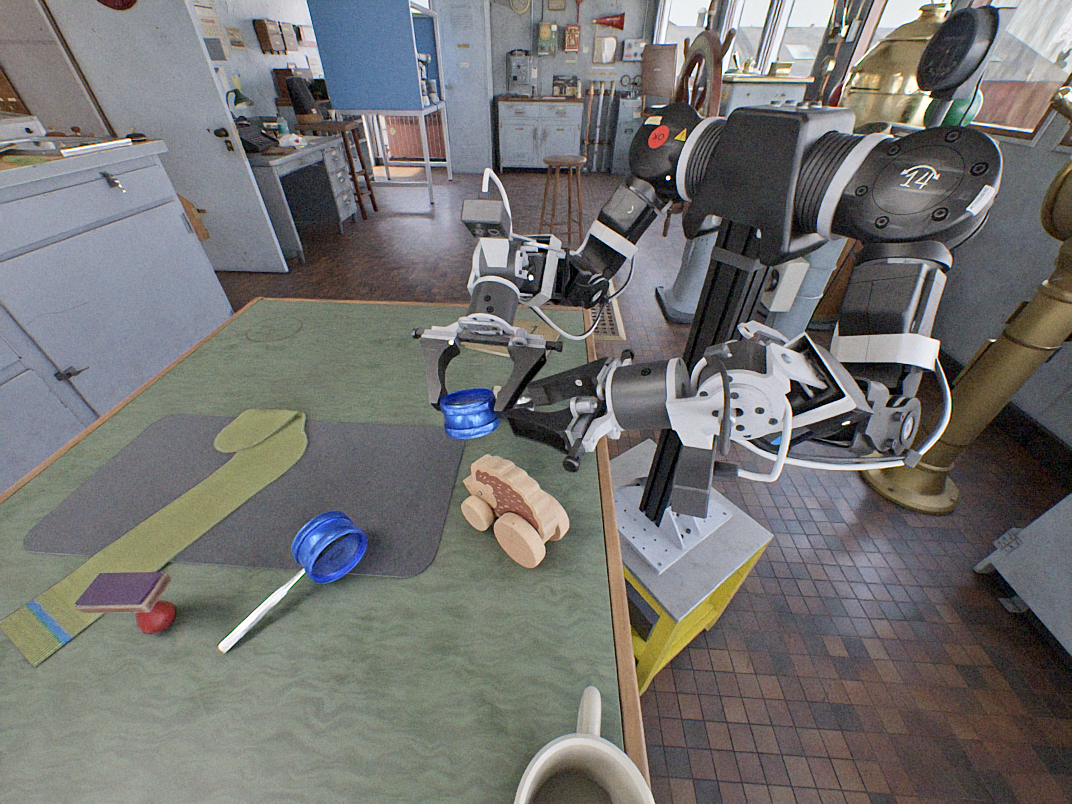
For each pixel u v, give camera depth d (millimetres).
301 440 571
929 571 1340
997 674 1114
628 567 847
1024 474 1665
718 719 1032
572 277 615
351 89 4086
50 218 1444
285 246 3220
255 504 491
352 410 628
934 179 367
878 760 974
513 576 427
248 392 660
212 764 311
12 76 2556
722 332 605
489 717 335
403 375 700
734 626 1204
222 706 339
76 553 441
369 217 4332
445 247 3649
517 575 428
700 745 992
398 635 382
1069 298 1107
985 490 1600
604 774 271
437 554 446
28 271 1385
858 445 353
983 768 964
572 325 838
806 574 1329
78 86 2569
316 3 3700
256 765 311
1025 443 1770
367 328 822
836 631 1196
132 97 2504
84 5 2250
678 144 549
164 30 2297
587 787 298
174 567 432
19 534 460
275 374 699
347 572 425
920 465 1511
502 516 425
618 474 1036
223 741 322
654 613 988
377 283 3044
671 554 857
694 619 1075
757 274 556
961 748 992
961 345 2086
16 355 1367
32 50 2469
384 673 358
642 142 588
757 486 1605
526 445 574
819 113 427
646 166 580
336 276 3137
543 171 6123
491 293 468
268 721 332
